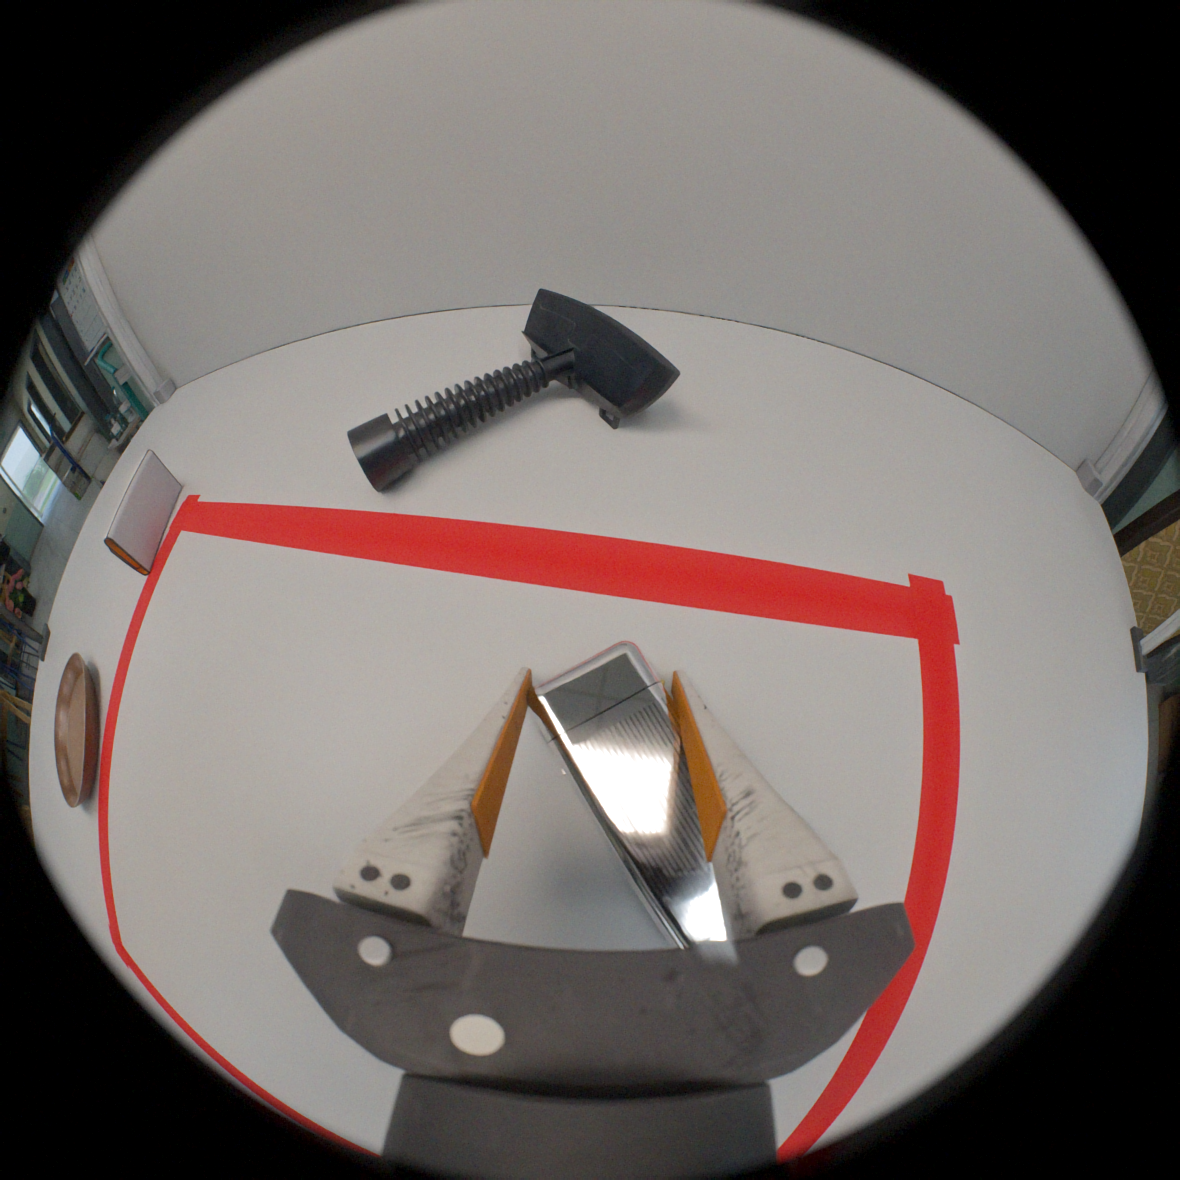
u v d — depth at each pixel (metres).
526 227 0.277
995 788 0.135
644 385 0.223
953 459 0.248
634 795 0.142
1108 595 0.170
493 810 0.108
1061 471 0.252
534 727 0.180
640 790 0.143
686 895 0.122
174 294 0.267
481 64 0.108
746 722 0.175
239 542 0.243
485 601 0.210
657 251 0.284
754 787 0.095
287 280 0.311
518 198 0.248
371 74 0.089
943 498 0.229
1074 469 0.255
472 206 0.256
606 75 0.123
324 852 0.150
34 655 0.937
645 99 0.143
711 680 0.186
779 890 0.060
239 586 0.224
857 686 0.177
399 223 0.267
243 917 0.122
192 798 0.154
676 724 0.154
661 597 0.206
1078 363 0.141
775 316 0.314
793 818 0.081
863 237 0.203
